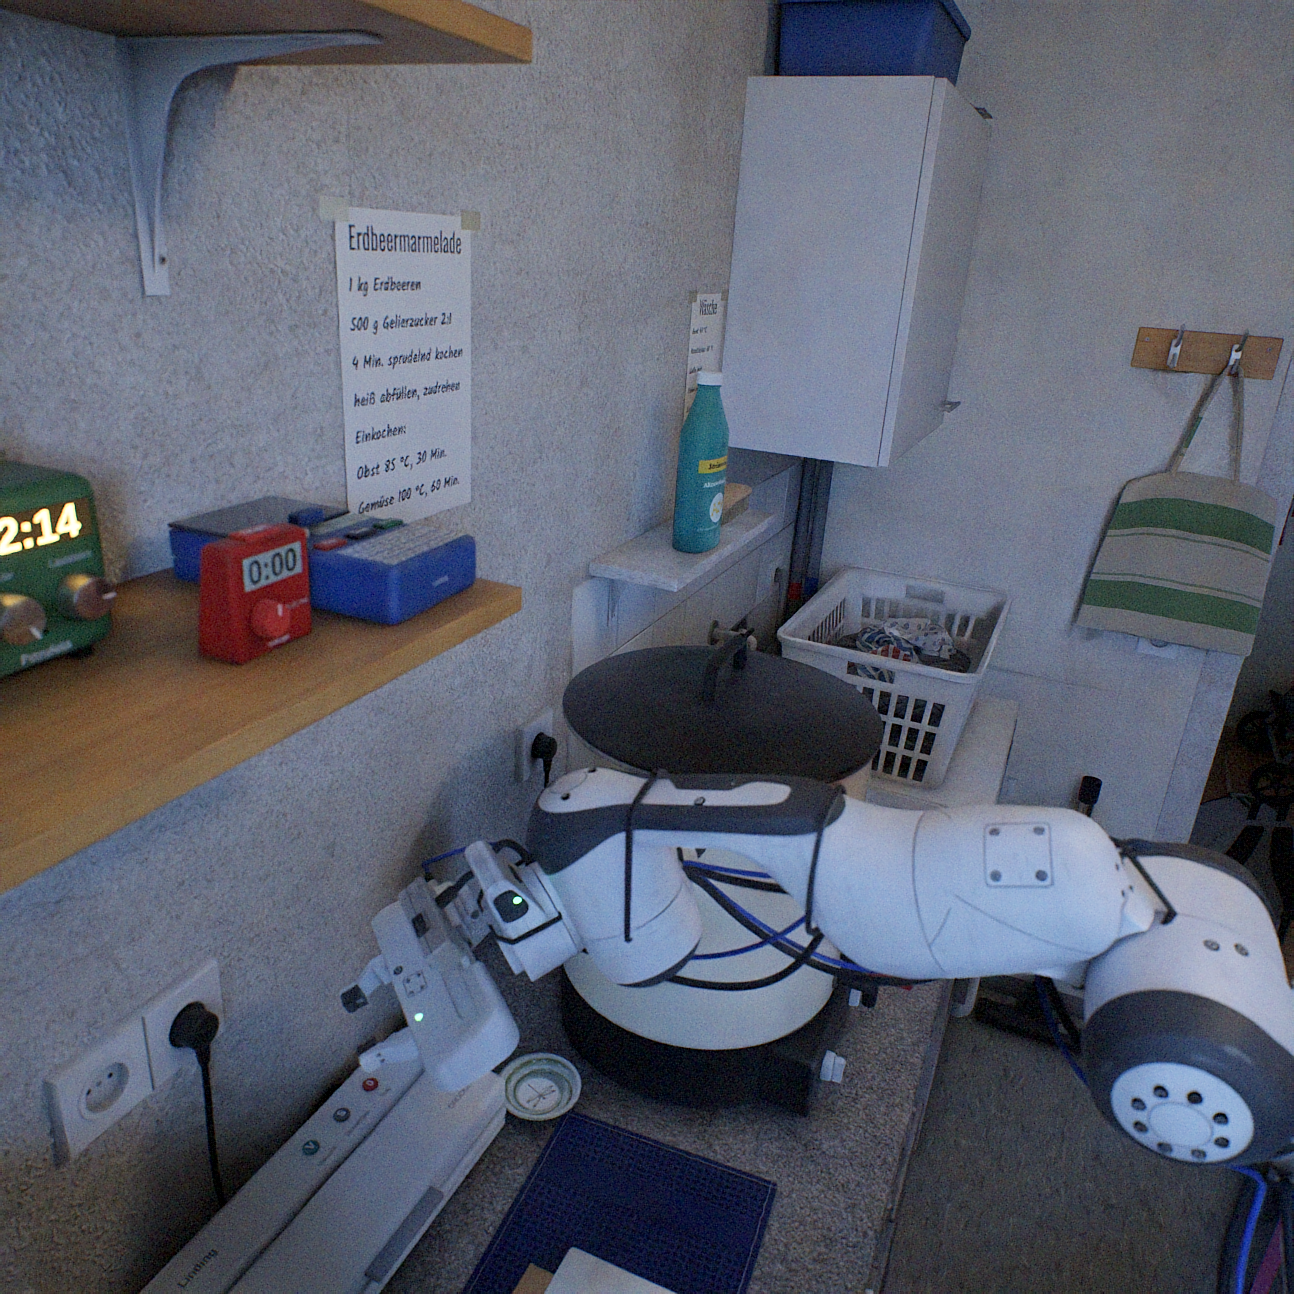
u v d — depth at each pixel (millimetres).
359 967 1147
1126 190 2023
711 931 1042
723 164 1635
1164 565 2155
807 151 1645
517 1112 1107
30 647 573
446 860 1278
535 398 1244
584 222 1266
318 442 912
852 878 657
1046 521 2279
